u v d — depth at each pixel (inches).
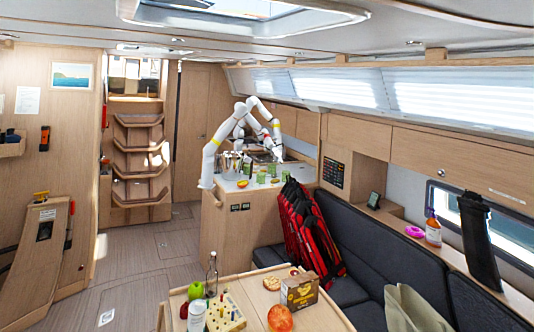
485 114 48.71
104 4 29.92
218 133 92.88
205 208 105.98
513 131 46.03
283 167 119.41
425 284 63.99
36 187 89.45
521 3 21.80
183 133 161.89
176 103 144.68
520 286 68.63
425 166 66.66
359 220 81.15
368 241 77.21
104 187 128.60
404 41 43.38
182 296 55.74
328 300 56.39
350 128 89.32
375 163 92.97
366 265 77.08
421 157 67.75
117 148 145.05
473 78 48.33
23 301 87.69
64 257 92.61
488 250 59.74
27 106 88.14
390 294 58.58
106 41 71.77
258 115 165.58
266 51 73.71
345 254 83.79
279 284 59.66
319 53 71.07
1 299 86.15
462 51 49.11
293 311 53.55
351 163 89.03
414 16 27.23
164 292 93.63
